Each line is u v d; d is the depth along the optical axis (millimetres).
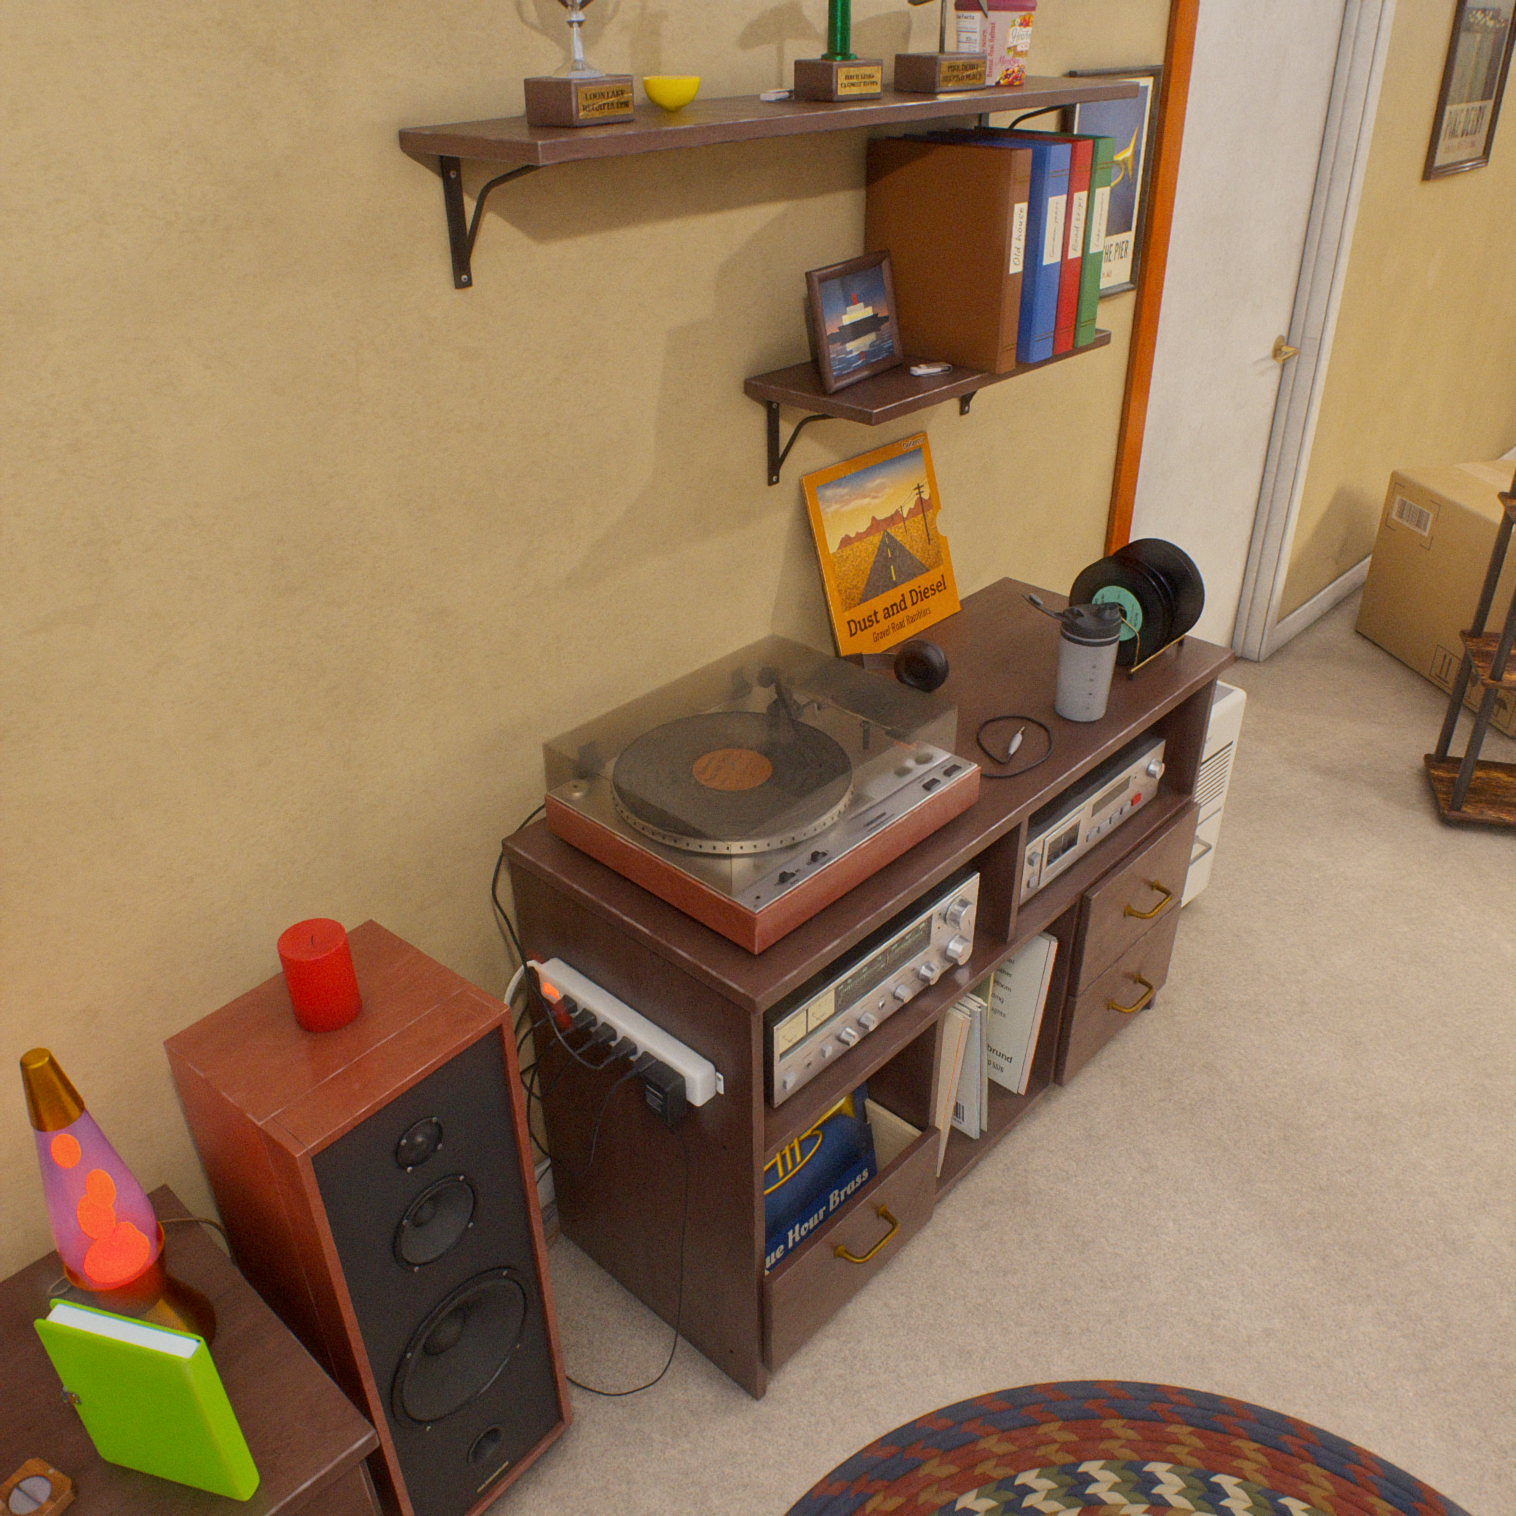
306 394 1358
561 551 1696
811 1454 1776
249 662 1419
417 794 1660
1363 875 2911
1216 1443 1771
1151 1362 1888
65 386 1178
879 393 1761
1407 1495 1698
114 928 1408
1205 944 2712
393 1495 1526
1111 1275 2020
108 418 1217
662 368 1713
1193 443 3177
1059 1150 2241
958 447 2284
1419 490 3632
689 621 1926
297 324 1323
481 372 1509
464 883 1775
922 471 2188
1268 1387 1848
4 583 1199
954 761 1710
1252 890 2870
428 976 1434
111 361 1200
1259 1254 2047
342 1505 1233
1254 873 2924
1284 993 2578
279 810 1514
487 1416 1629
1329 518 3868
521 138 1211
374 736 1579
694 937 1521
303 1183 1233
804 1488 1734
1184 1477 1731
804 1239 1942
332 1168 1269
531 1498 1724
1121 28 2206
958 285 1830
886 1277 2024
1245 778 3268
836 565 2059
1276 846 3013
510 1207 1523
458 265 1431
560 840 1693
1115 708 1981
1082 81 1875
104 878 1379
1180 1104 2328
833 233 1861
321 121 1265
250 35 1186
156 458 1265
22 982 1348
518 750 1763
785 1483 1740
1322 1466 1740
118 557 1271
